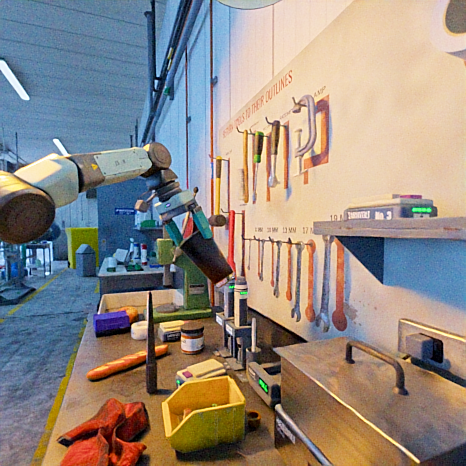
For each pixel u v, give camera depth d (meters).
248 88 1.188
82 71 4.252
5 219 0.439
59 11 3.070
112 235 4.319
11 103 5.339
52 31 3.383
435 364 0.452
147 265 3.120
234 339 0.889
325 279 0.655
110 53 3.815
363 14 0.592
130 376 0.797
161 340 1.052
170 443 0.516
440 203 0.459
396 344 0.537
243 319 0.843
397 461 0.290
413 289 0.504
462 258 0.431
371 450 0.320
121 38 3.513
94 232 9.414
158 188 0.715
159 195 0.722
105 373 0.785
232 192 1.284
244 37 1.214
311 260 0.770
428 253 0.478
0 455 1.641
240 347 0.856
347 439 0.354
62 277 7.527
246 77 1.204
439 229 0.325
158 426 0.595
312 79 0.749
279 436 0.495
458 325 0.437
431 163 0.470
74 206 11.588
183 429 0.521
